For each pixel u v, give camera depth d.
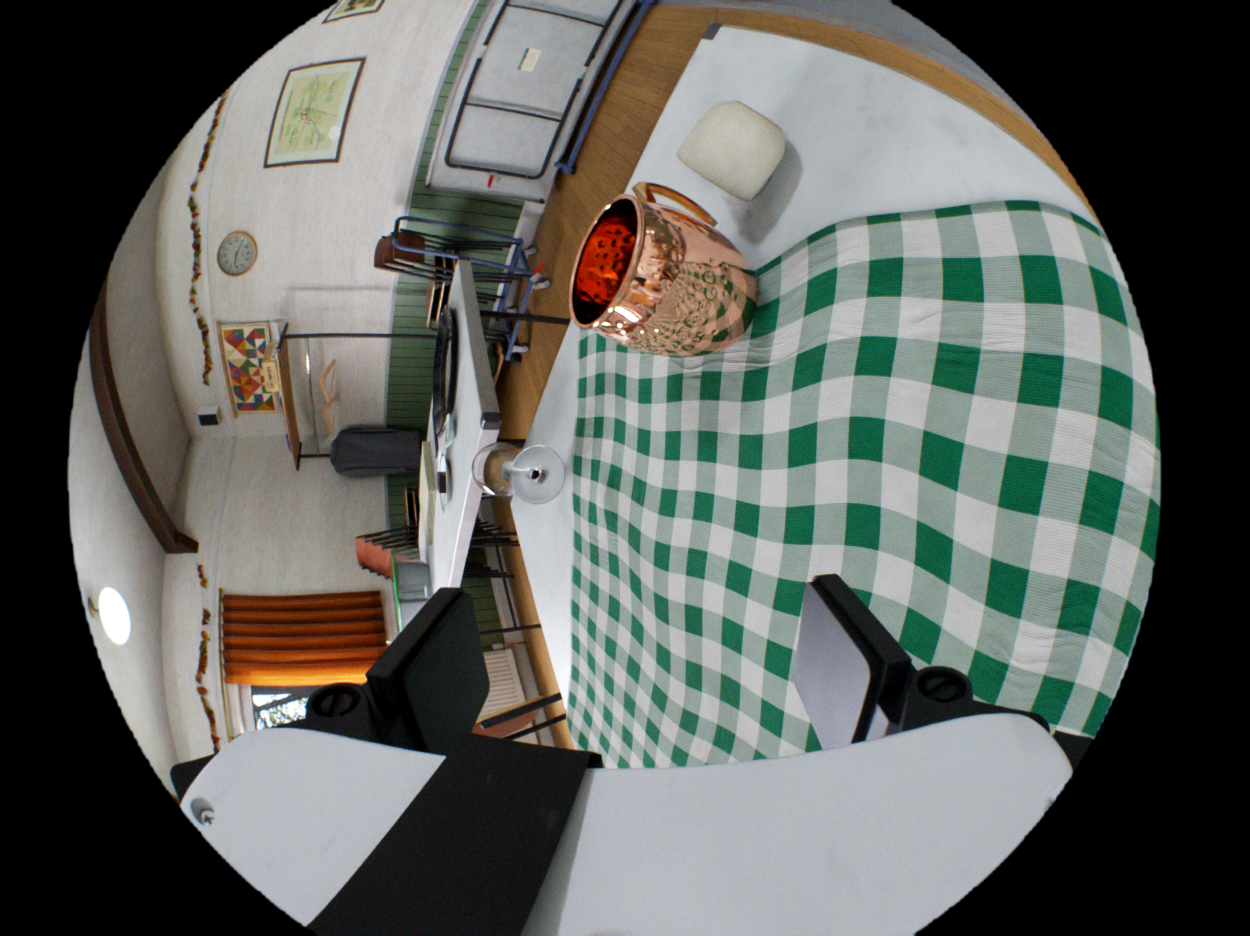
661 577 0.392
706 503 0.339
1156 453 0.061
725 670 0.319
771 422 0.280
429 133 2.075
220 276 2.111
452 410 1.332
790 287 0.257
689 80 0.315
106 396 1.184
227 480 2.965
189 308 2.120
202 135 1.096
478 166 2.222
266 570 2.752
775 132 0.216
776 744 0.268
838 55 0.178
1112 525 0.095
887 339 0.203
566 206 2.440
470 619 0.103
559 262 2.525
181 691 1.821
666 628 0.386
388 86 1.697
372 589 3.070
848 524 0.231
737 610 0.309
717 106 0.218
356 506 3.415
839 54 0.177
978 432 0.162
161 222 1.405
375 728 0.061
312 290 2.600
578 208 2.292
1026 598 0.137
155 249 1.533
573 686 0.572
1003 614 0.147
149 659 1.615
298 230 2.203
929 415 0.186
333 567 3.030
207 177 1.447
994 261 0.140
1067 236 0.095
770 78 0.236
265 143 1.571
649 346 0.270
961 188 0.145
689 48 1.330
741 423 0.304
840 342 0.230
